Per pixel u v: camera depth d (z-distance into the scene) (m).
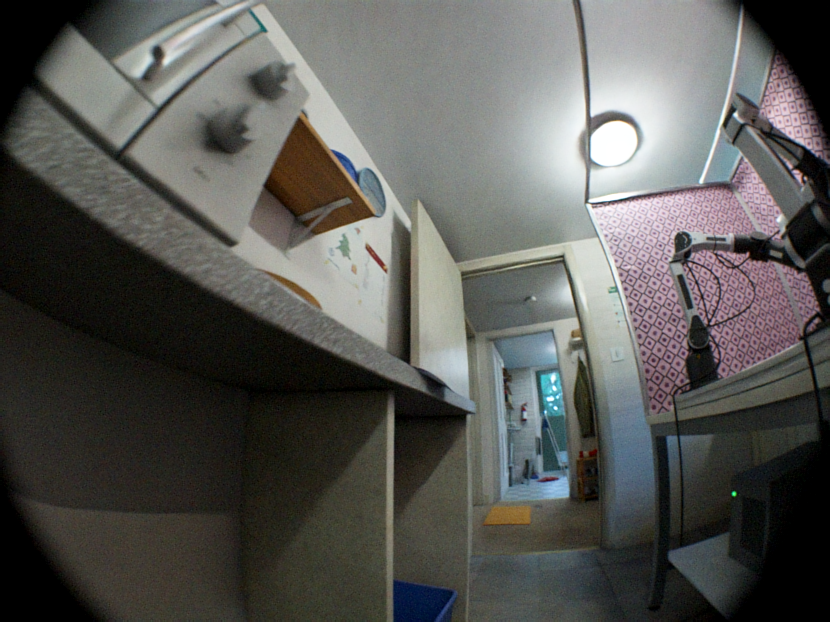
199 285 0.150
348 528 0.359
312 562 0.349
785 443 0.601
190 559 0.306
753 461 0.839
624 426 1.367
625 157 1.162
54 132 0.055
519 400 5.305
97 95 0.078
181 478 0.362
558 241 1.974
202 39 0.143
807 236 0.147
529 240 1.984
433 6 0.705
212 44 0.155
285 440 0.463
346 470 0.401
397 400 0.566
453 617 0.610
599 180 1.417
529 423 5.052
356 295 1.074
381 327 1.226
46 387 0.187
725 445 1.003
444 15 0.737
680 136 1.007
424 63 0.929
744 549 0.282
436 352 1.353
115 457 0.264
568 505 2.198
